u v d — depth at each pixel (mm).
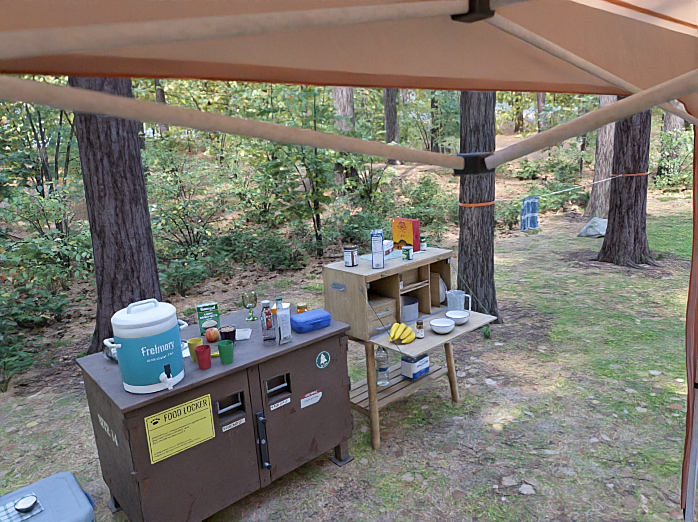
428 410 3520
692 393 1997
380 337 3008
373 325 3043
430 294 3511
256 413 2500
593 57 1147
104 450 2561
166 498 2248
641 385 3664
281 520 2565
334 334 2750
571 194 12951
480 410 3471
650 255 6881
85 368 2470
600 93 1186
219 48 554
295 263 7900
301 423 2709
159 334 2132
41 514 2037
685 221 9680
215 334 2686
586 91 1136
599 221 8847
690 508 2120
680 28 1458
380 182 13603
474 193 4751
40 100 425
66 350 5119
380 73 730
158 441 2188
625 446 2976
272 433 2590
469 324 3122
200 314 2779
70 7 460
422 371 3486
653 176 17039
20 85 415
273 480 2633
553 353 4291
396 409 3556
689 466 2089
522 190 14874
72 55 462
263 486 2595
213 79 550
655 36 1386
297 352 2630
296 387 2655
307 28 584
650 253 6898
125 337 2101
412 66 772
